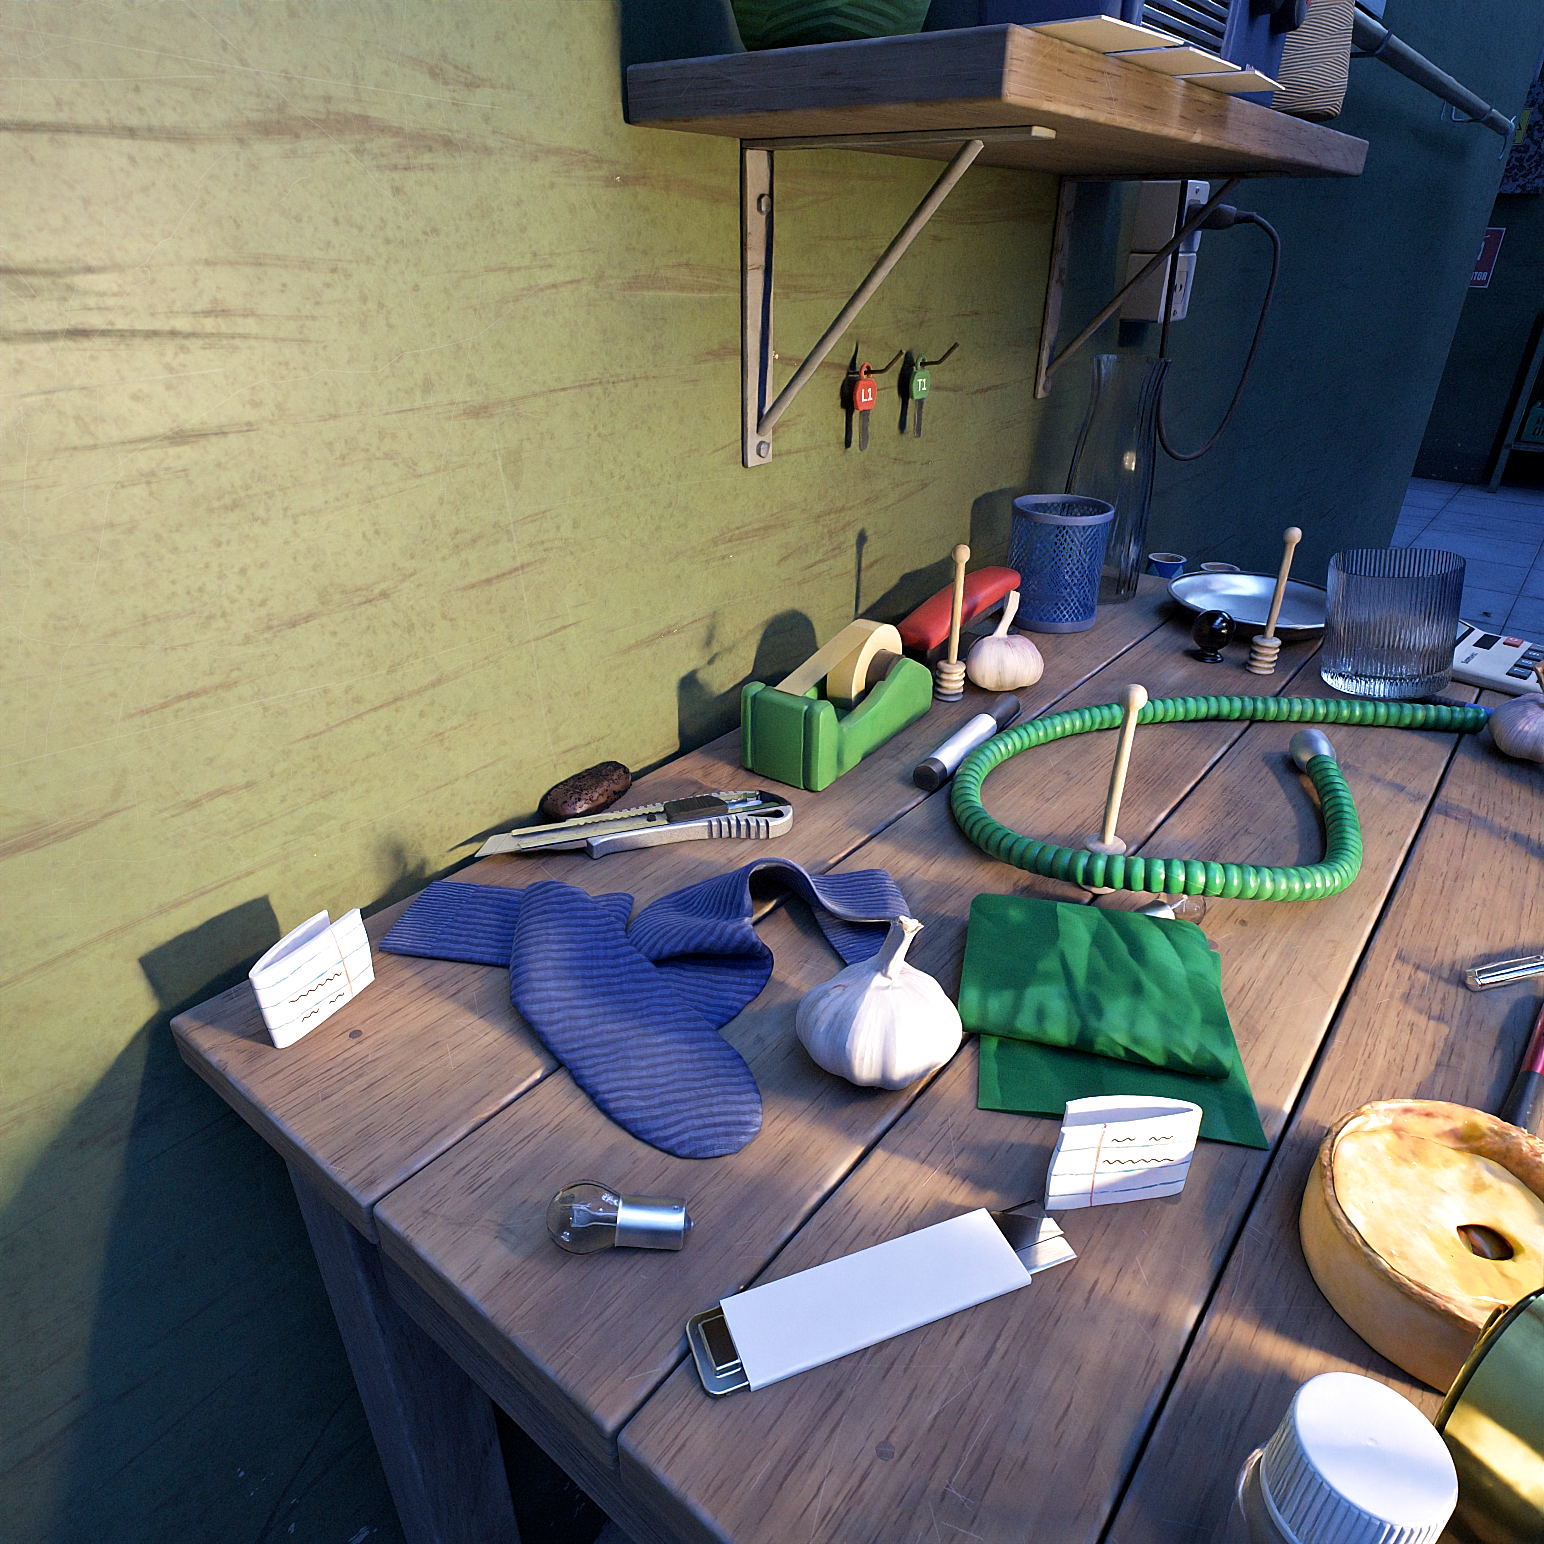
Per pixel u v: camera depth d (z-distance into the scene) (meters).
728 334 0.574
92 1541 0.486
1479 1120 0.344
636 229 0.502
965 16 0.655
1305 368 1.611
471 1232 0.335
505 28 0.418
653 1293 0.317
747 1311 0.308
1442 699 0.714
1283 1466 0.204
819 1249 0.331
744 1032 0.420
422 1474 0.544
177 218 0.348
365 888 0.495
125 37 0.322
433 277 0.427
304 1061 0.402
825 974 0.454
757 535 0.650
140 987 0.421
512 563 0.504
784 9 0.415
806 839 0.554
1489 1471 0.220
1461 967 0.464
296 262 0.383
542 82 0.439
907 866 0.532
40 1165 0.411
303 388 0.399
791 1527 0.260
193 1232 0.477
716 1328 0.301
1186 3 0.537
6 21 0.299
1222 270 1.176
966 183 0.714
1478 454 4.833
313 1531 0.607
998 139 0.468
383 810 0.489
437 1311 0.439
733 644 0.665
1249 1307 0.315
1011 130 0.452
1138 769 0.632
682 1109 0.377
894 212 0.660
